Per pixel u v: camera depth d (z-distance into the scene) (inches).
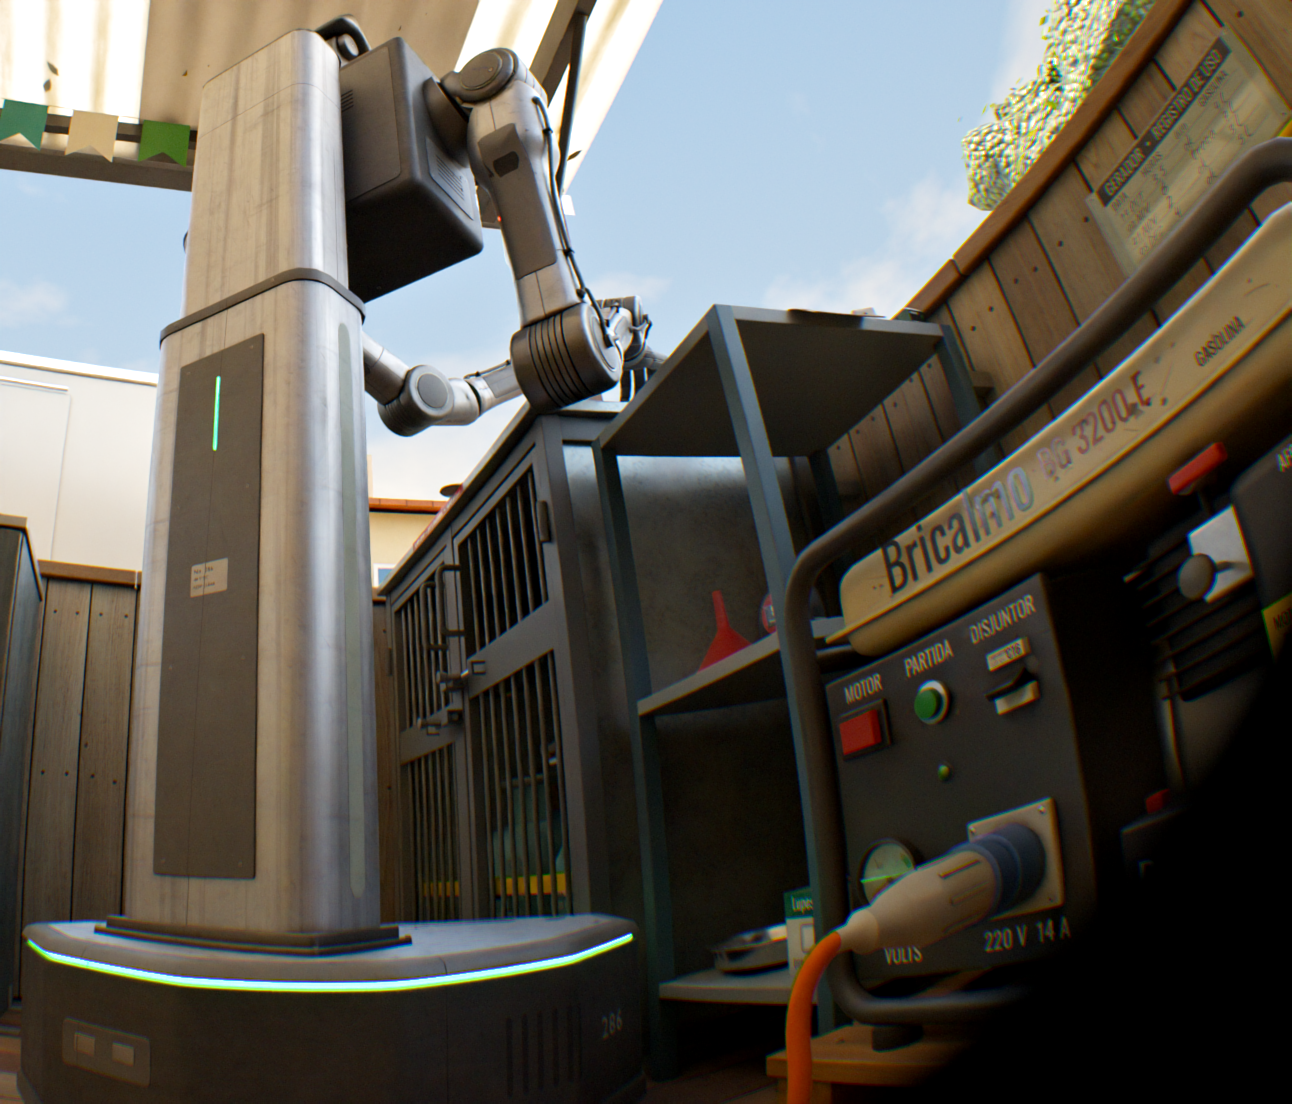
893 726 20.96
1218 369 13.20
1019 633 17.39
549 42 114.62
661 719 41.09
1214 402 13.35
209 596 32.47
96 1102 17.89
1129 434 15.81
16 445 166.05
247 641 30.31
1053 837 13.39
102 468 168.73
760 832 37.09
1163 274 14.69
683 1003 30.62
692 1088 23.96
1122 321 15.90
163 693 31.14
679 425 46.82
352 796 26.76
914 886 13.67
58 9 116.34
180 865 26.31
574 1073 18.10
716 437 48.24
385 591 75.96
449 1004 18.96
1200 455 12.99
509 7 117.66
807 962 12.98
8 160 134.04
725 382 37.62
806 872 35.50
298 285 39.00
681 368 42.25
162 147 108.42
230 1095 17.01
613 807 37.73
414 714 65.40
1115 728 14.57
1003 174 345.37
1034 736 15.62
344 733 27.98
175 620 32.79
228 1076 17.44
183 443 37.78
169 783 28.64
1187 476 13.24
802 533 49.56
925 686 20.02
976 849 14.21
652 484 50.34
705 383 43.47
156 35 119.77
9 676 54.09
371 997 18.84
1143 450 15.29
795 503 50.90
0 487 159.96
